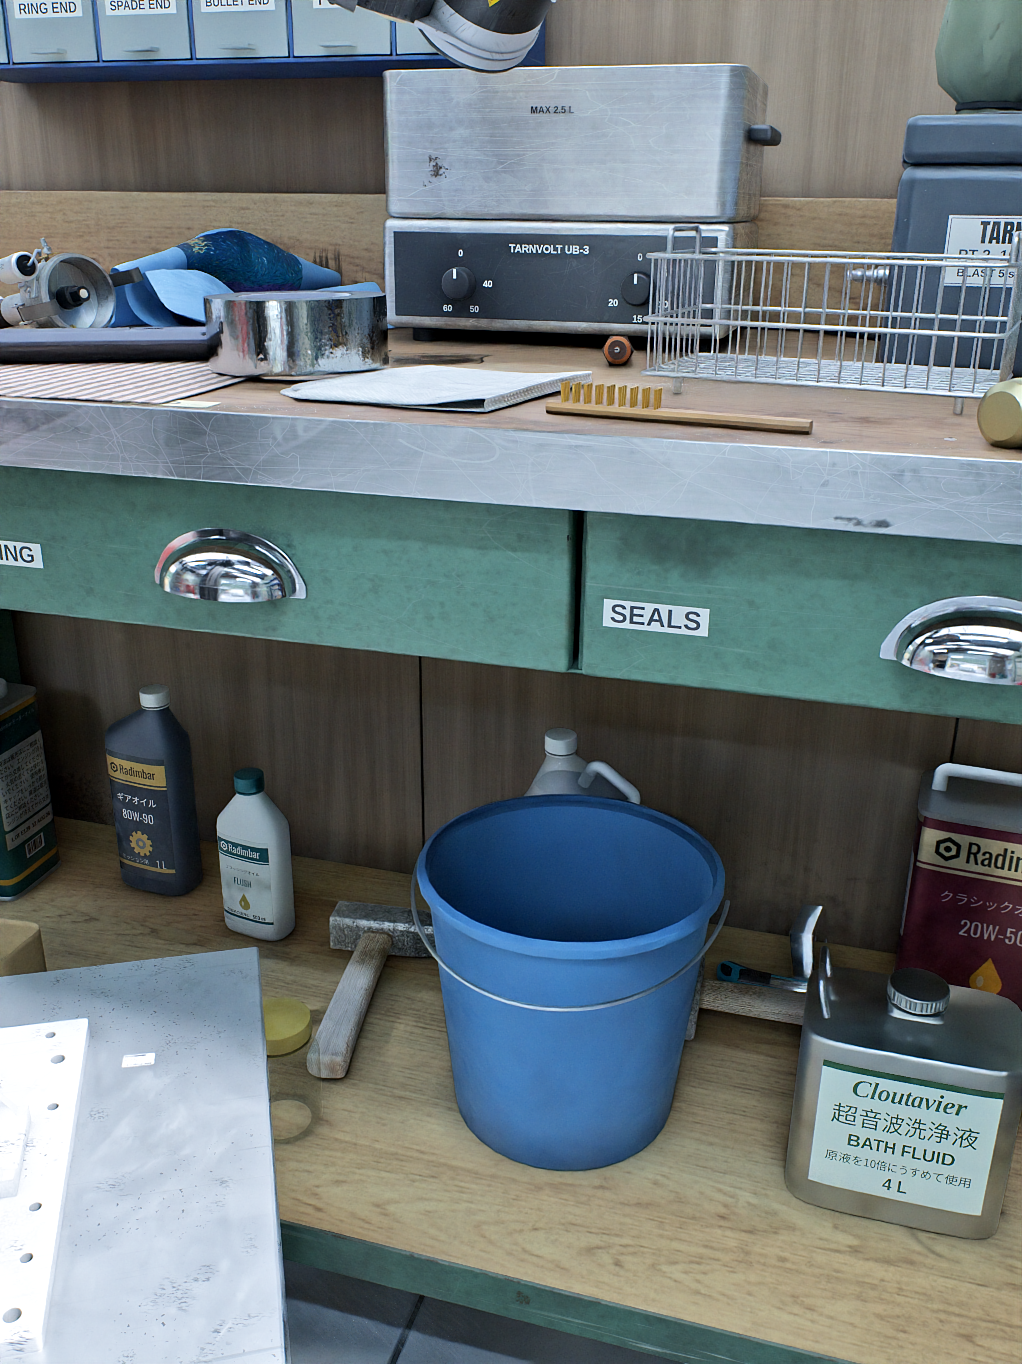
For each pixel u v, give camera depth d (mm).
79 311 1028
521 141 955
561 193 960
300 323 782
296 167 1282
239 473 693
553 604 693
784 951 1383
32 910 1446
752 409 715
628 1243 991
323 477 679
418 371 817
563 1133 1042
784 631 661
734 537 650
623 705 1394
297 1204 1026
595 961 955
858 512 603
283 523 724
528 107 945
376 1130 1109
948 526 593
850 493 601
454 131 967
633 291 954
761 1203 1033
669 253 759
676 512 629
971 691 643
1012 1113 950
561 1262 973
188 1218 661
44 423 718
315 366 793
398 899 1478
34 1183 670
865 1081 970
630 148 934
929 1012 970
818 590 648
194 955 892
